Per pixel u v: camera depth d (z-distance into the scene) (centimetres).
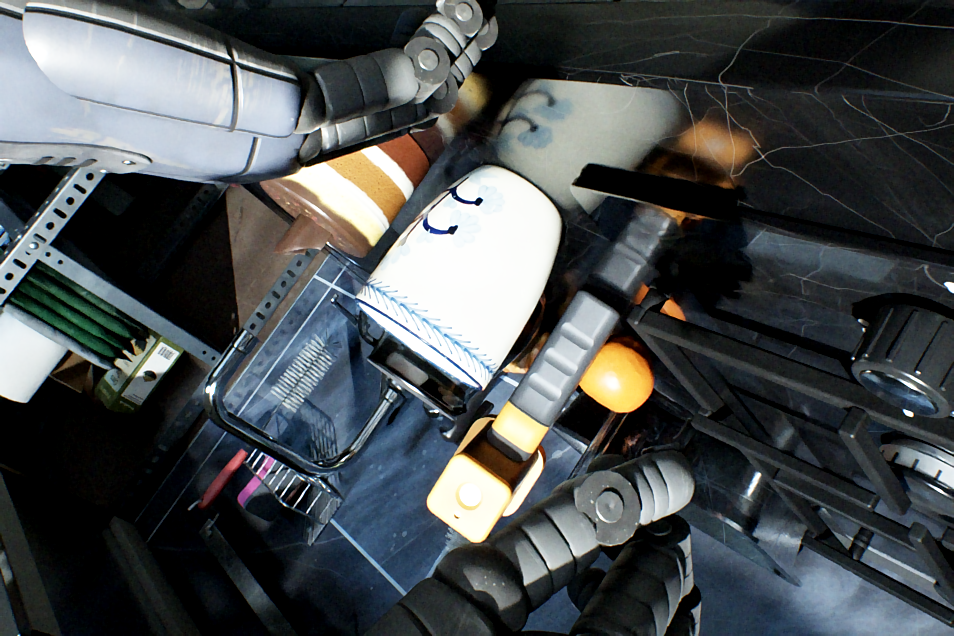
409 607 16.5
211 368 166.1
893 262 27.8
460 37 22.7
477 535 52.7
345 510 119.5
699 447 72.8
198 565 132.7
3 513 116.7
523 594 17.2
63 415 195.3
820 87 24.1
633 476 19.3
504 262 43.2
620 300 54.3
